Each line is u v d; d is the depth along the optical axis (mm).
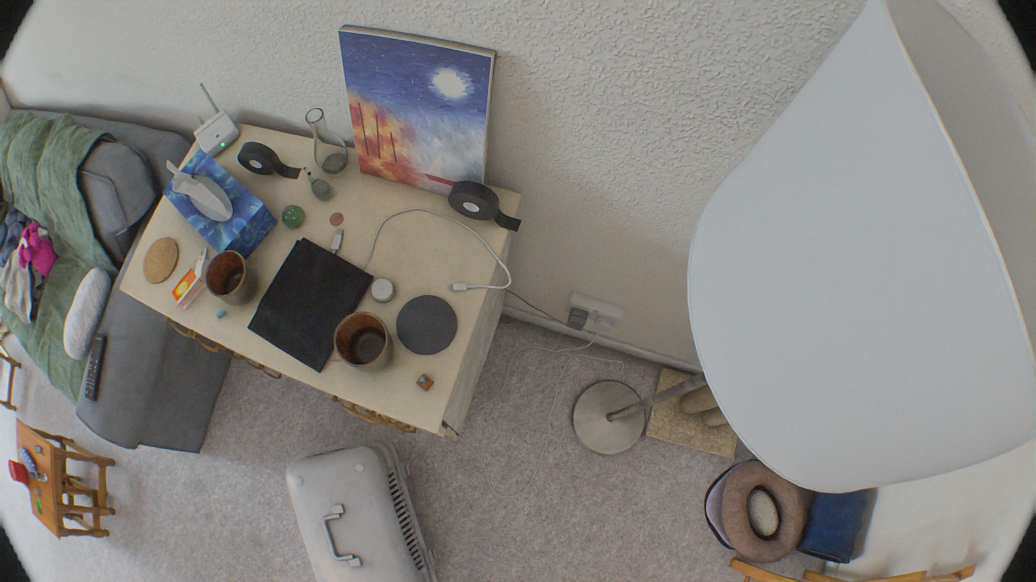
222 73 804
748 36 455
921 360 196
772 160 326
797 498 1360
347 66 673
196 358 1323
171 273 807
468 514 1439
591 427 1530
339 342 724
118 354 950
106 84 916
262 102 880
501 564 1389
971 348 158
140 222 1119
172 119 1043
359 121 773
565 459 1513
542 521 1443
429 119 731
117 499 1309
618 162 763
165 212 850
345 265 818
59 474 968
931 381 193
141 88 913
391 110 734
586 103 661
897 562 1001
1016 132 237
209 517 1356
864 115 208
